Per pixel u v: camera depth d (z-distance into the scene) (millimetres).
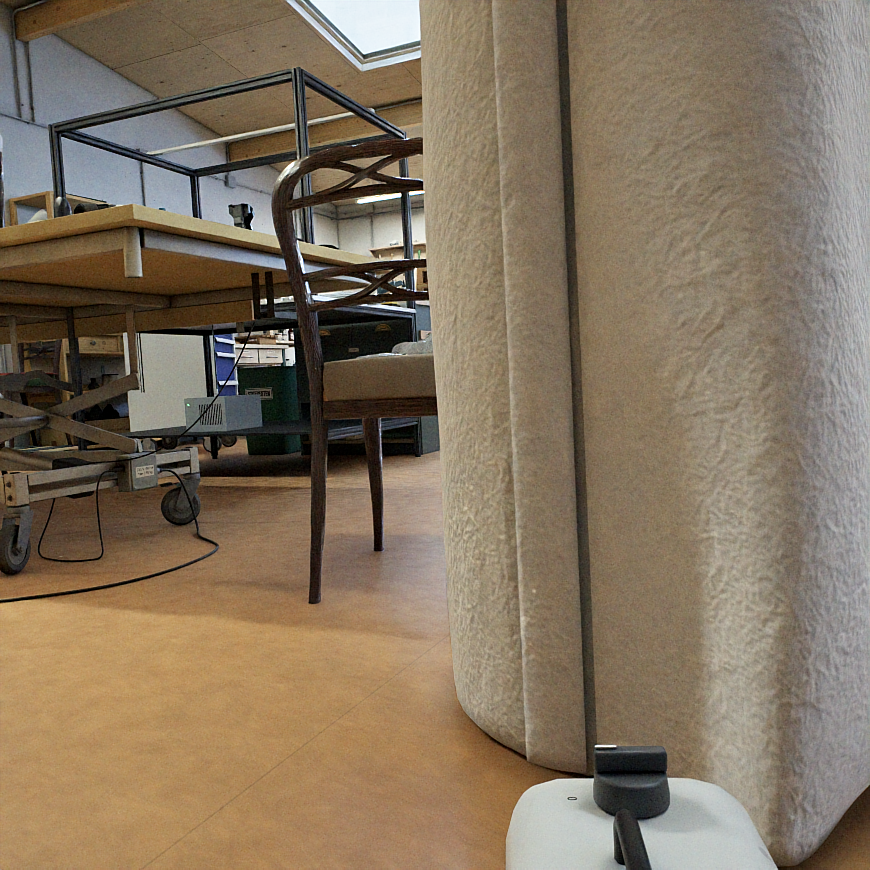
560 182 813
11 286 2306
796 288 673
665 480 779
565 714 854
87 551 2285
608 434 810
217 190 7419
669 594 791
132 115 3796
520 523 863
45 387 5208
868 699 720
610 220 780
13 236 1716
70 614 1637
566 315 823
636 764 402
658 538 792
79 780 929
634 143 754
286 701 1129
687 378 743
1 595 1825
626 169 762
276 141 7320
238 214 3761
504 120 832
